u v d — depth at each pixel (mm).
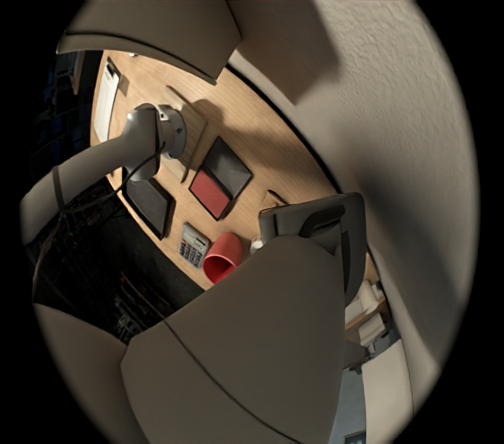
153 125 190
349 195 85
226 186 329
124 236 2107
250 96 244
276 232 98
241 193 333
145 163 187
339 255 63
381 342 1074
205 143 297
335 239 73
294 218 83
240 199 340
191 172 332
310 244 59
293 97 123
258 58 99
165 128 231
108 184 1250
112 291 4370
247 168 304
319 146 197
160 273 2231
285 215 87
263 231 90
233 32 62
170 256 493
